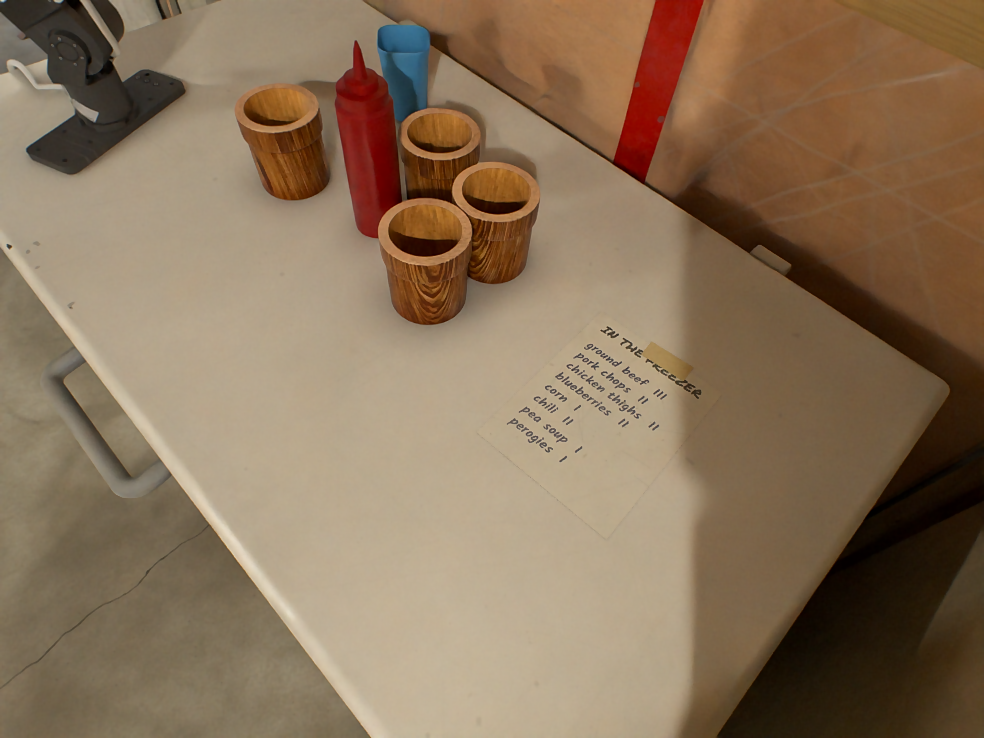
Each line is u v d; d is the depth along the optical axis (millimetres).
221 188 710
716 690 454
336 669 446
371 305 631
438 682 444
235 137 762
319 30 908
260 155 658
